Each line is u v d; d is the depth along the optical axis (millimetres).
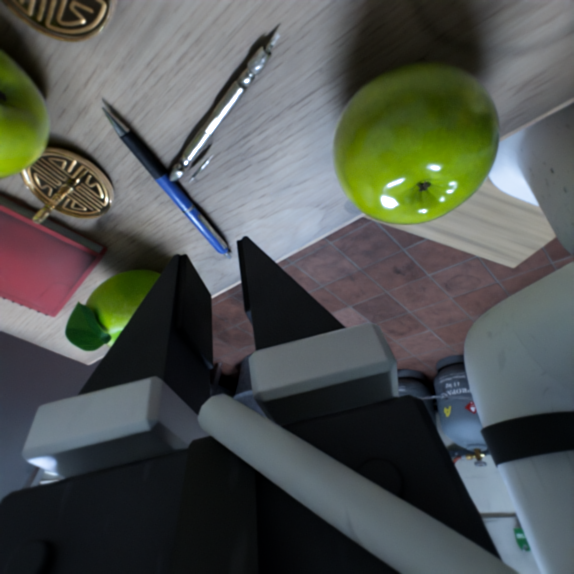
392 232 1460
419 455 53
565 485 208
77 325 301
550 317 218
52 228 304
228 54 199
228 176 259
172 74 209
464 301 1752
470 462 2064
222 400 59
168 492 56
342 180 190
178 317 93
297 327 79
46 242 314
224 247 303
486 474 1981
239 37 192
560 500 204
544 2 170
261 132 232
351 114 175
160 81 213
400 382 2248
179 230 305
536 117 210
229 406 57
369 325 70
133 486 58
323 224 286
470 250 510
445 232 489
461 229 483
